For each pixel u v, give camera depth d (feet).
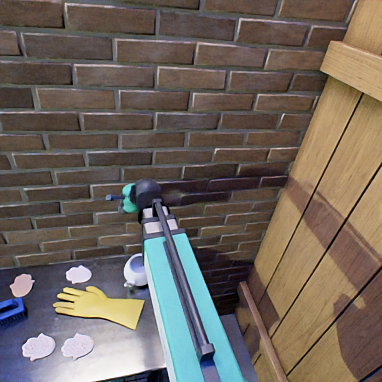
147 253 1.830
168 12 2.245
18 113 2.479
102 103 2.588
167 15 2.256
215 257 4.535
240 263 4.789
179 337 1.420
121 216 3.517
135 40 2.318
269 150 3.371
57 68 2.323
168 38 2.367
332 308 3.021
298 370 3.697
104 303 3.350
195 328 1.382
